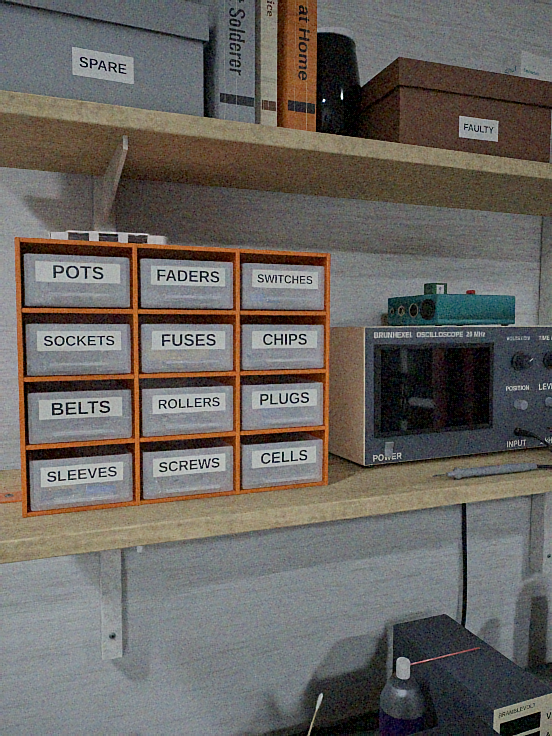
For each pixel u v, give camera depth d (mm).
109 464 514
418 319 731
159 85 527
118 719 755
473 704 656
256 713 826
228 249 542
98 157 592
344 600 865
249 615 811
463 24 868
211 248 536
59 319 629
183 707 786
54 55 492
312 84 583
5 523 481
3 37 476
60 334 492
